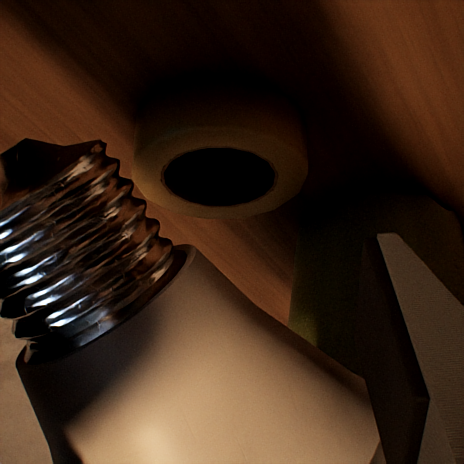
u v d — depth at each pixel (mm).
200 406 119
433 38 244
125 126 282
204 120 252
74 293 120
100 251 121
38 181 118
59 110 274
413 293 120
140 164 267
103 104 272
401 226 305
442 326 114
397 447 116
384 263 126
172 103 259
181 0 232
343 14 236
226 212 292
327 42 246
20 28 241
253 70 257
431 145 291
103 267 120
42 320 123
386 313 119
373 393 129
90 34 243
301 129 271
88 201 121
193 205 288
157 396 119
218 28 241
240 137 254
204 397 120
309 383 128
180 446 118
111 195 123
